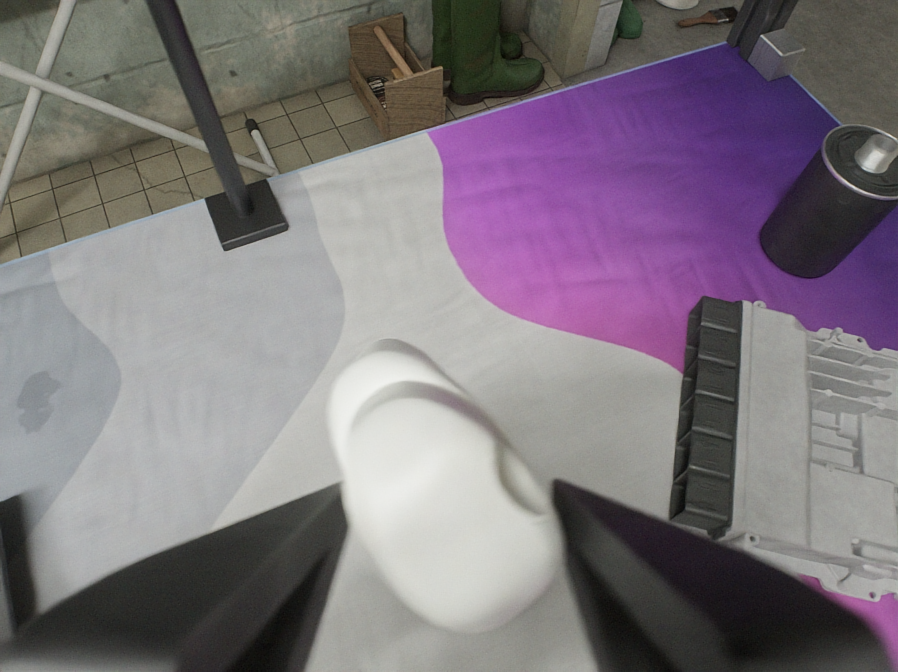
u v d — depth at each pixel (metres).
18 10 1.175
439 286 0.546
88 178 1.487
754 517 0.422
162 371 0.495
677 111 0.668
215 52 1.444
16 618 0.405
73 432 0.467
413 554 0.112
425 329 0.525
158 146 1.546
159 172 1.506
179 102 1.502
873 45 1.896
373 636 0.413
